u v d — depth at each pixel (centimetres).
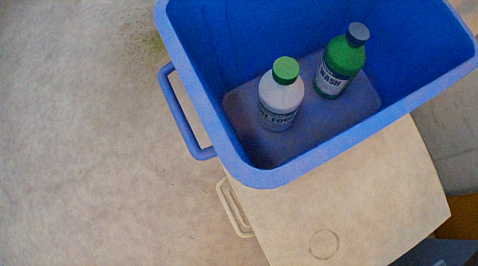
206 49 37.4
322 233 48.8
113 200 97.3
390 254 47.6
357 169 50.6
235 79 49.9
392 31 38.5
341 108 52.0
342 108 52.0
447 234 83.2
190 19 30.0
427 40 32.2
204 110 22.7
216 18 32.2
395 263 61.6
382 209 49.2
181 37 30.0
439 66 32.2
